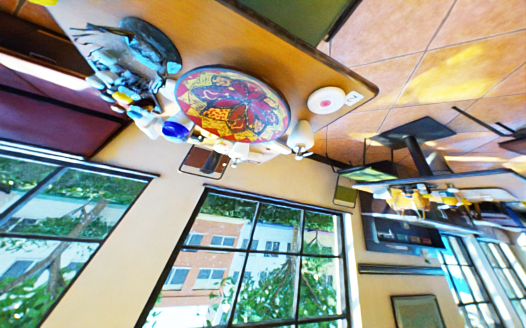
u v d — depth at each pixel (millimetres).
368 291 1399
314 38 424
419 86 882
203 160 1151
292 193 1567
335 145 1708
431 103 982
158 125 619
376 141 1469
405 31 653
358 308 1295
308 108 424
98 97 918
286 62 306
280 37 265
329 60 294
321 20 383
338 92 333
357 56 778
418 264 1839
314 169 1873
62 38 865
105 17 277
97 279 795
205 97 374
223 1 230
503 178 653
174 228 1029
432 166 1400
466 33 628
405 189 959
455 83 833
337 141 1618
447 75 799
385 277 1551
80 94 903
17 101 930
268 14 388
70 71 791
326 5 354
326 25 393
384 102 1031
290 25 403
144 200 1034
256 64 321
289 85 359
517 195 823
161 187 1111
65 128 978
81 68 829
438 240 2069
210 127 461
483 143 1281
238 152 597
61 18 291
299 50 280
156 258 924
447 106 984
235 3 234
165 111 556
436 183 838
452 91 880
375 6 594
